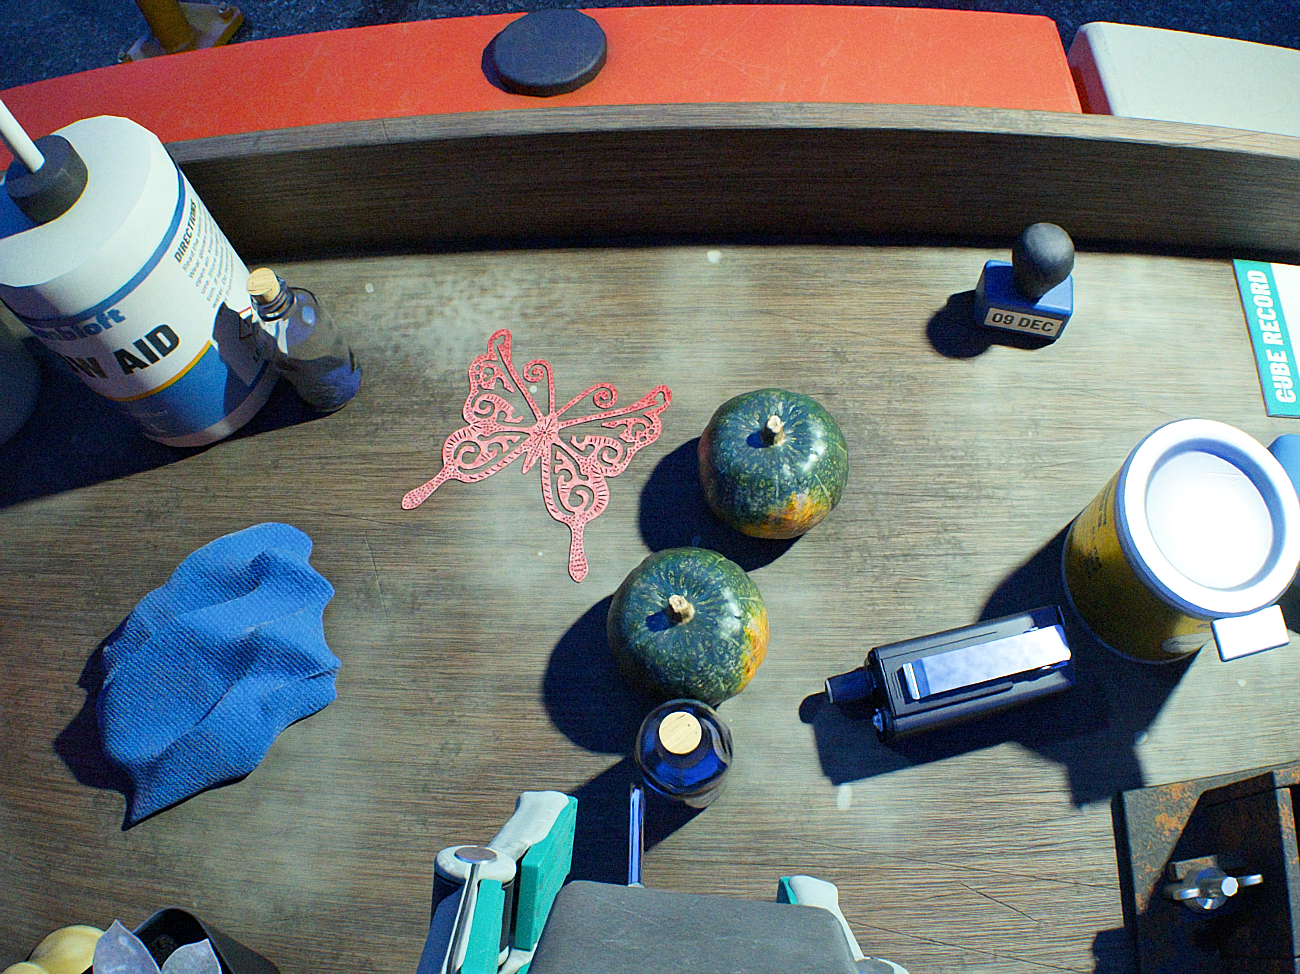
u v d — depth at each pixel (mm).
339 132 491
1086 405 508
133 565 501
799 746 450
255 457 522
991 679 415
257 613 461
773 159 499
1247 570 388
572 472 507
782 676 463
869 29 729
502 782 450
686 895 103
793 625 472
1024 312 504
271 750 460
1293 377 505
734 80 712
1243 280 531
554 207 539
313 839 443
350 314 554
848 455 504
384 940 424
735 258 553
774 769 446
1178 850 411
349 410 529
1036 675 422
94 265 378
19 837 445
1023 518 486
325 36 762
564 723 460
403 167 506
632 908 98
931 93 700
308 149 491
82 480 523
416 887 433
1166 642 420
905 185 513
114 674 459
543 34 724
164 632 428
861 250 551
